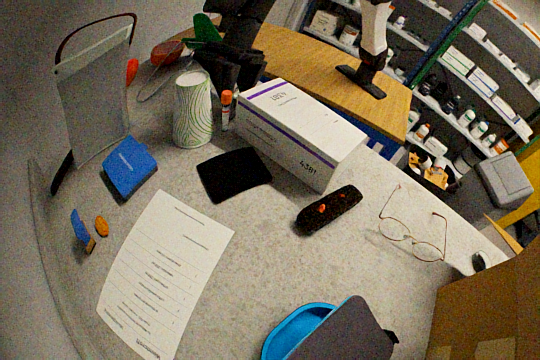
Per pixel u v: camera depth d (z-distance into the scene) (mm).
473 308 297
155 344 160
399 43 1739
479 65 1664
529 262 234
